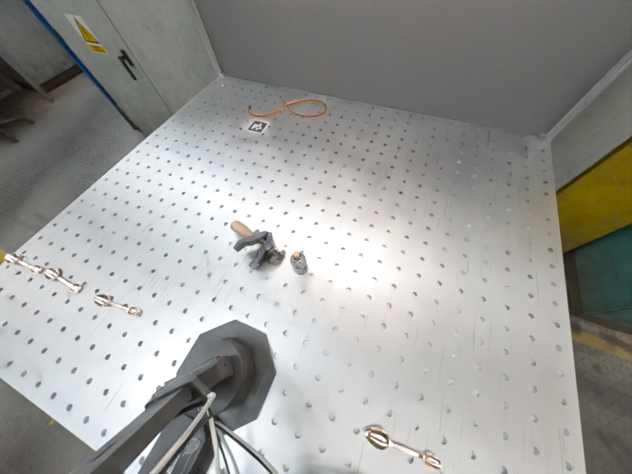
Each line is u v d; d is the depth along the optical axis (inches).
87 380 19.28
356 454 16.24
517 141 31.24
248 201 28.08
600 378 44.96
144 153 33.36
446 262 23.06
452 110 33.06
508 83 28.10
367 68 32.85
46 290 23.43
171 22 41.92
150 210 28.06
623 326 45.86
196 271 23.76
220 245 25.17
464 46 26.87
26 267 24.86
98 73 62.18
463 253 23.47
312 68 35.92
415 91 32.89
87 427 17.68
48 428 44.82
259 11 32.21
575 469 15.40
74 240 26.34
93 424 17.75
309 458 16.25
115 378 19.24
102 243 25.97
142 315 21.75
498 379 18.06
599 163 35.47
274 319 21.05
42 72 104.47
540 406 17.12
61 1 47.31
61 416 18.10
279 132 34.41
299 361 19.28
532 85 27.38
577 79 25.48
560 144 34.40
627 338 48.15
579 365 46.17
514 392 17.61
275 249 23.44
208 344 17.28
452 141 31.80
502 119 31.54
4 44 92.94
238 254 24.53
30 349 20.67
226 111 37.69
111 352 20.26
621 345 47.57
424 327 20.16
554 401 17.23
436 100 32.80
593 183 37.96
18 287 23.73
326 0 28.32
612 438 40.60
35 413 46.13
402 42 28.82
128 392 18.70
